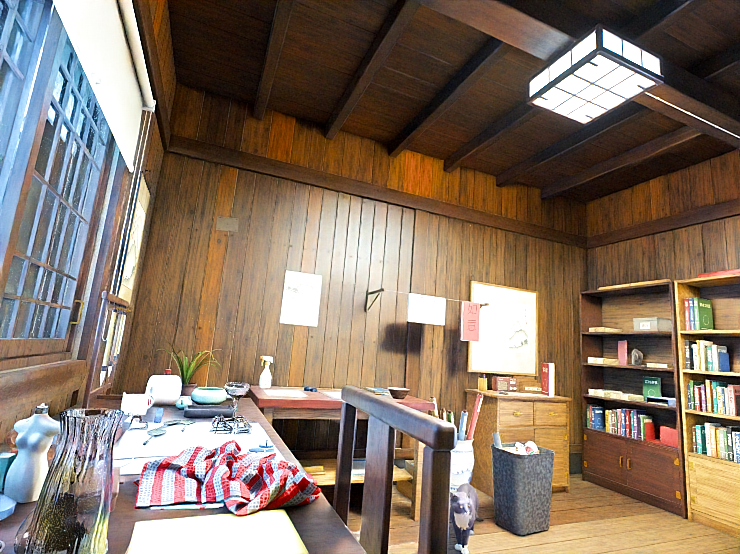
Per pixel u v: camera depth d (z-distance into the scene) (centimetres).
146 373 269.3
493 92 286.4
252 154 314.8
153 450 103.6
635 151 342.1
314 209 332.1
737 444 280.8
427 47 249.5
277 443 121.9
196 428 132.1
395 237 359.0
